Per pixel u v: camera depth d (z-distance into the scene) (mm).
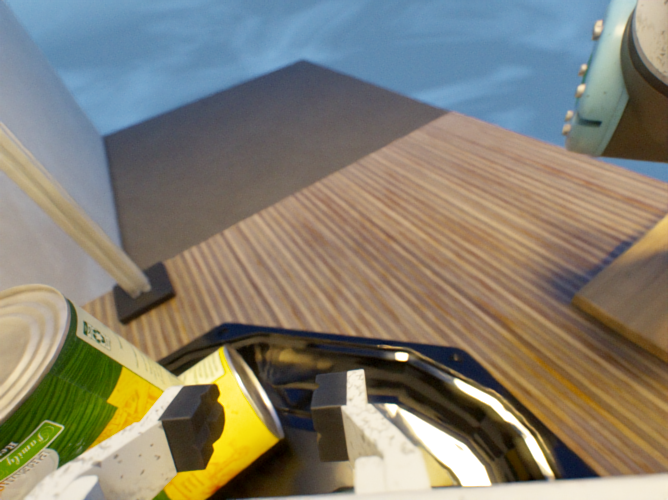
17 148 250
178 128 2661
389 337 293
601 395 234
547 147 444
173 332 340
